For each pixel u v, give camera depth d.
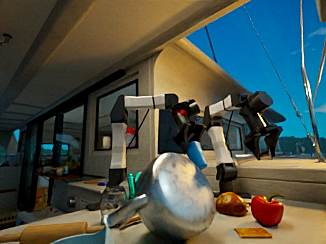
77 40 1.366
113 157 0.743
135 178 0.656
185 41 1.390
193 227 0.352
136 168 1.472
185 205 0.364
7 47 1.431
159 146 1.384
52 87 2.275
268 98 0.629
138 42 1.409
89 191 1.261
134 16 1.144
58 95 2.576
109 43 1.412
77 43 1.402
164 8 1.087
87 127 2.185
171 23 1.213
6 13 1.095
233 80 2.152
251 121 0.663
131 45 1.445
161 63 1.532
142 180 0.406
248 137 0.655
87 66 1.765
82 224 0.422
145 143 1.437
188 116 0.772
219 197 0.615
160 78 1.534
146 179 0.392
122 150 0.748
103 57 1.611
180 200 0.365
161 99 0.778
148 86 1.503
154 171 0.393
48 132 5.626
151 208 0.361
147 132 1.438
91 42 1.394
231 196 0.591
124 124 0.773
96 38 1.348
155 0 1.029
